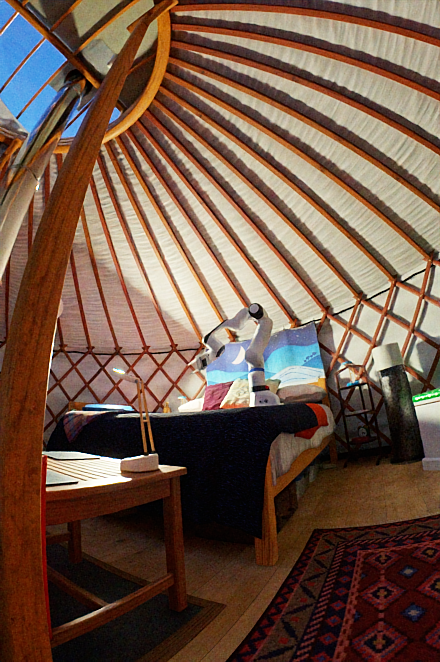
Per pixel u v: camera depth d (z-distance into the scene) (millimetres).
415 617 236
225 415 1063
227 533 902
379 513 861
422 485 993
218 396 2452
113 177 2482
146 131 2151
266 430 946
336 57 1300
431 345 1874
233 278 2963
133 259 2979
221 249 2765
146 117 2117
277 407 1216
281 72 1513
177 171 2320
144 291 3223
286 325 3223
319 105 1614
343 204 2069
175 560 509
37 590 175
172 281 3068
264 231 2520
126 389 3503
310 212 2238
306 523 964
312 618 344
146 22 1235
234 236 2638
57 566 584
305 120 1698
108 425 1318
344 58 1283
